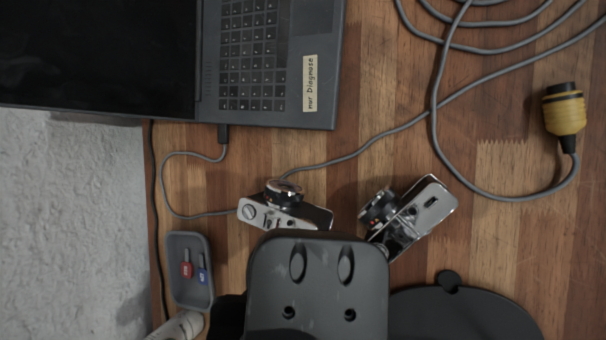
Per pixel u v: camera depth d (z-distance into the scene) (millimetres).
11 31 247
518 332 263
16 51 251
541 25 244
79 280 451
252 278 80
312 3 314
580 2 229
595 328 247
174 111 372
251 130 384
